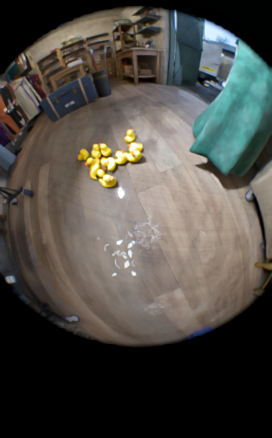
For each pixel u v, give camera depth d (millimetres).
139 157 596
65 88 711
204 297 180
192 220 450
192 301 186
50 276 252
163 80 1332
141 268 359
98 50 1163
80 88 837
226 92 172
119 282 316
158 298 247
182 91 1262
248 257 231
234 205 447
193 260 349
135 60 883
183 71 1117
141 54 783
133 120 813
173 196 515
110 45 1098
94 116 918
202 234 409
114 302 230
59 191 557
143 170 590
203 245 380
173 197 512
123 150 663
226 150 326
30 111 1067
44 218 468
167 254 385
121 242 426
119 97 1123
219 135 320
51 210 497
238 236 349
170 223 456
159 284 302
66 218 479
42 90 1220
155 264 365
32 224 434
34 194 552
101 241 427
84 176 595
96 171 550
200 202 487
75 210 502
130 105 964
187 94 1194
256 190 316
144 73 1230
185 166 588
